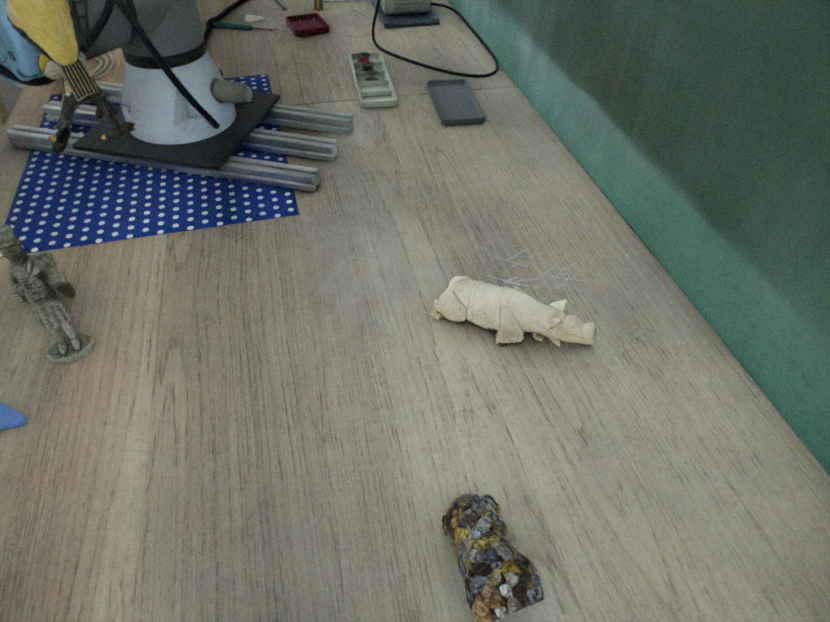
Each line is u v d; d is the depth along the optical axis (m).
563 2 0.702
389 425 0.443
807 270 0.419
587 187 0.680
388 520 0.391
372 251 0.588
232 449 0.425
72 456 0.418
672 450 0.434
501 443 0.435
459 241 0.603
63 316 0.459
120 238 0.592
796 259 0.427
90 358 0.482
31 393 0.456
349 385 0.469
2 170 0.676
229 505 0.395
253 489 0.404
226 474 0.411
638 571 0.370
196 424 0.440
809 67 0.393
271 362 0.484
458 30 1.020
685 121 0.523
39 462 0.414
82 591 0.353
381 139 0.746
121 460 0.417
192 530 0.382
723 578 0.368
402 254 0.586
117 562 0.366
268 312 0.524
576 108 0.710
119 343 0.494
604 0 0.618
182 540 0.377
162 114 0.653
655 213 0.586
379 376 0.476
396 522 0.390
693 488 0.412
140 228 0.605
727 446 0.437
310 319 0.520
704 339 0.514
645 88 0.572
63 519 0.385
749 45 0.440
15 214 0.617
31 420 0.438
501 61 0.917
